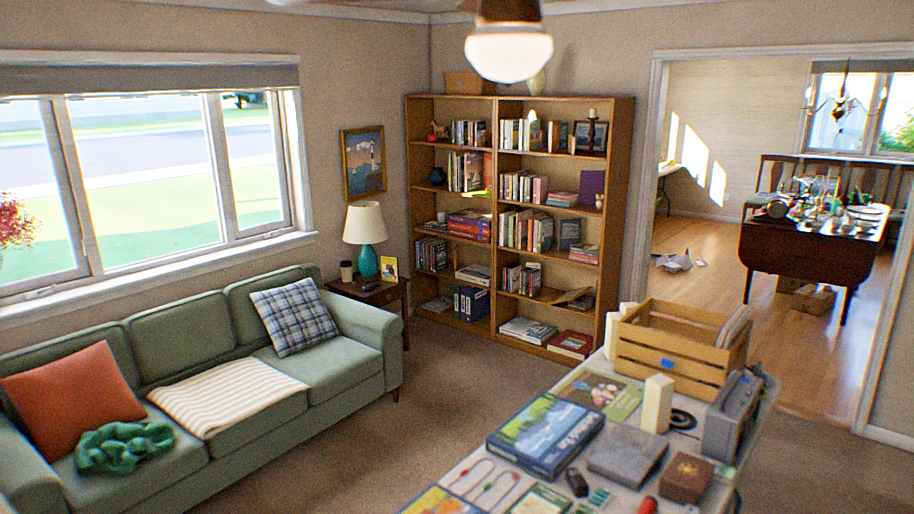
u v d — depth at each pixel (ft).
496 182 13.178
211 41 10.347
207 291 11.236
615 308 13.122
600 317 12.520
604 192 11.542
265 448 9.423
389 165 14.446
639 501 5.779
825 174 22.380
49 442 7.993
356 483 9.619
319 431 10.323
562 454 6.222
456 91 13.393
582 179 12.404
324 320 11.548
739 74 23.785
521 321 14.669
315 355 10.892
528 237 13.090
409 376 12.978
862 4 9.092
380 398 12.118
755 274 19.092
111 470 7.659
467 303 14.866
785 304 16.648
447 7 13.044
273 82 11.272
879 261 20.203
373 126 13.693
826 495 9.211
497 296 14.157
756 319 15.682
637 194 12.253
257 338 11.319
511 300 14.728
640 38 11.383
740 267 19.783
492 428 11.051
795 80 22.598
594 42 11.994
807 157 22.670
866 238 14.323
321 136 12.642
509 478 6.129
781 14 9.804
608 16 11.671
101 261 9.885
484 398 12.067
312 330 11.269
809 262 15.094
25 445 7.533
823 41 9.531
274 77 11.279
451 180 14.175
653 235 23.715
